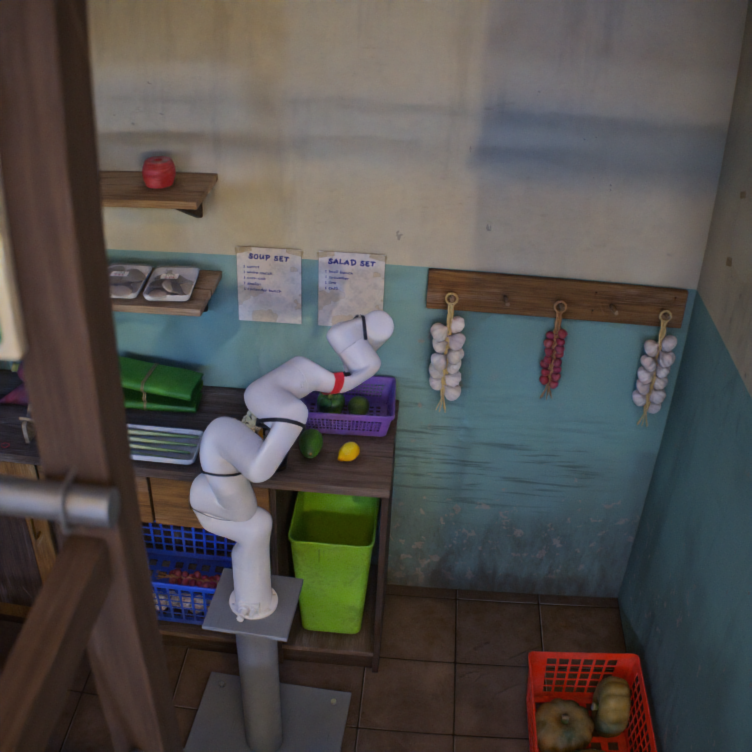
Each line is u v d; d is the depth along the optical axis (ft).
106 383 2.220
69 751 8.190
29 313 2.038
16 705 1.883
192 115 7.730
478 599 10.318
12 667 1.978
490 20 7.083
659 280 8.181
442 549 10.136
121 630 2.598
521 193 7.869
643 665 8.843
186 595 9.334
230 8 7.197
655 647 8.496
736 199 7.120
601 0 6.895
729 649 6.453
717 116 7.302
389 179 7.911
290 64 7.426
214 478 6.233
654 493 9.191
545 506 9.692
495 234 8.099
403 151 7.762
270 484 7.948
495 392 8.981
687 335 8.421
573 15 6.989
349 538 9.719
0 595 9.164
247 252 8.384
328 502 9.515
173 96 7.647
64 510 2.216
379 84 7.461
